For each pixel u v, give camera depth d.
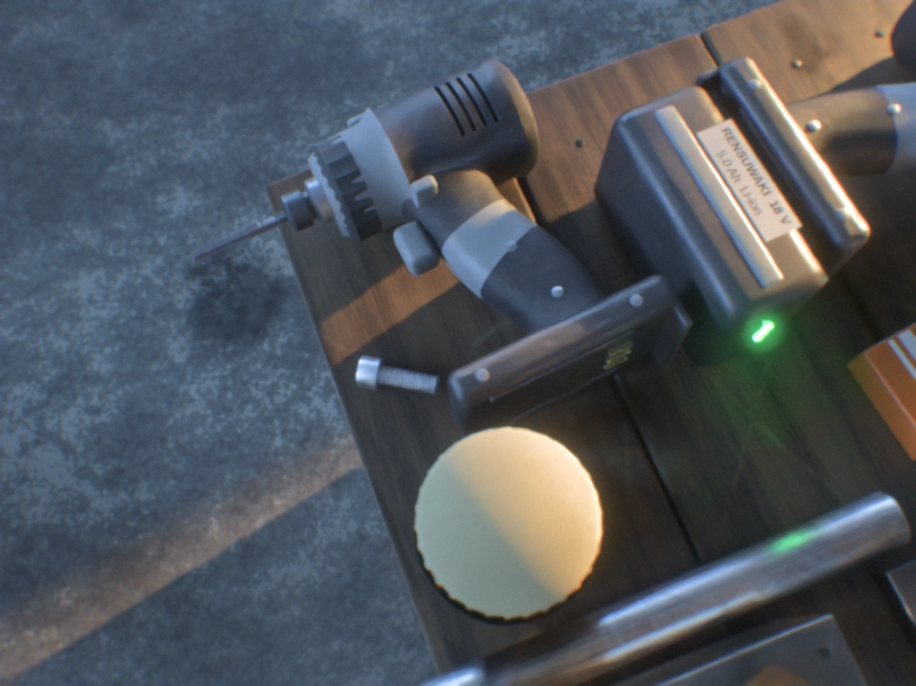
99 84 1.271
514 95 0.444
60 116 1.256
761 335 0.435
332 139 0.448
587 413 0.452
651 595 0.402
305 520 1.057
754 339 0.436
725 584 0.398
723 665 0.332
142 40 1.294
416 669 0.997
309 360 1.123
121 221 1.197
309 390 1.110
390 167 0.438
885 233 0.479
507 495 0.328
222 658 1.009
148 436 1.097
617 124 0.422
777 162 0.419
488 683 0.388
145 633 1.021
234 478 1.076
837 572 0.406
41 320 1.154
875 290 0.468
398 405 0.457
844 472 0.438
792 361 0.457
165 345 1.136
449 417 0.454
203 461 1.085
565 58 1.258
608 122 0.508
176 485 1.076
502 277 0.425
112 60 1.284
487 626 0.420
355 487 1.068
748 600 0.398
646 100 0.512
